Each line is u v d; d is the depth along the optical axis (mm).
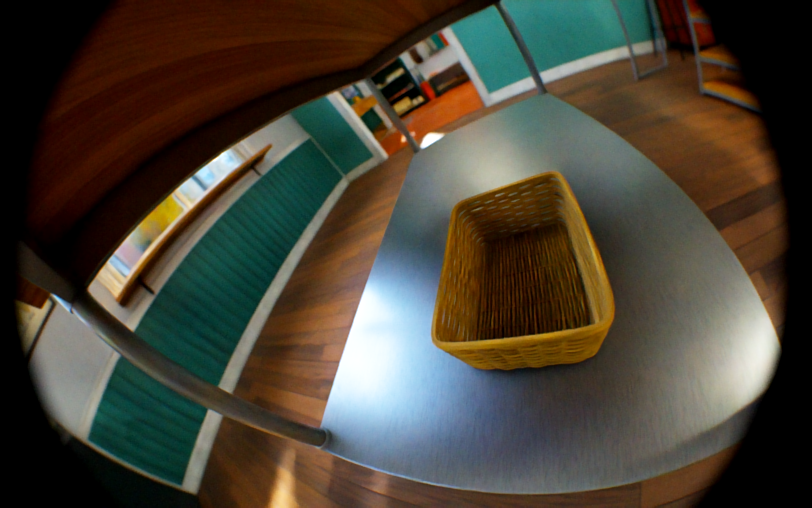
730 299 124
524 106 914
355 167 2843
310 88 640
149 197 243
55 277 72
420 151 1264
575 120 607
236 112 406
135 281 842
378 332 523
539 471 188
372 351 493
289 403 882
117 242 192
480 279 449
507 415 264
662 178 298
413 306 516
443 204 730
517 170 620
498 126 911
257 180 1878
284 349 1208
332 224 2174
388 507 407
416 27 789
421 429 316
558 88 1456
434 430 305
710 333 133
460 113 2384
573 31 1230
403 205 896
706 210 341
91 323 135
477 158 812
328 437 380
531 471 193
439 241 617
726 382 85
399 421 346
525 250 425
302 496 519
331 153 2744
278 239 1948
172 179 280
